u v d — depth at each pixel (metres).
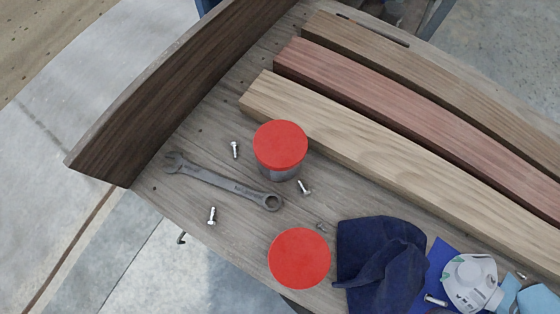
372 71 0.430
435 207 0.347
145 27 1.313
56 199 0.924
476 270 0.293
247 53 0.490
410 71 0.435
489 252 0.349
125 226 0.894
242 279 0.845
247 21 0.425
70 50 1.257
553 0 1.668
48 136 1.037
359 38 0.462
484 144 0.382
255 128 0.426
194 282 0.834
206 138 0.417
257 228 0.364
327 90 0.427
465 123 0.396
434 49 0.516
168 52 0.311
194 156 0.404
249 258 0.347
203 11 0.855
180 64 0.338
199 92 0.423
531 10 1.587
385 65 0.437
